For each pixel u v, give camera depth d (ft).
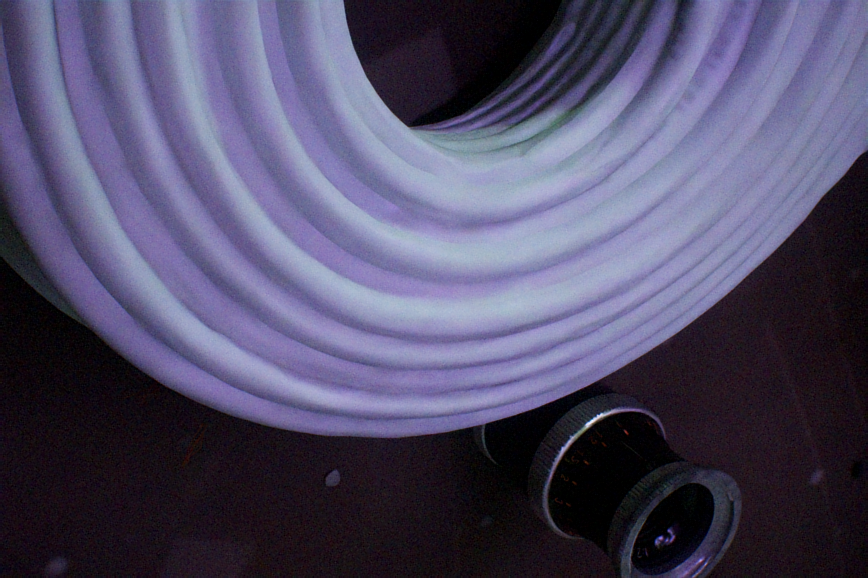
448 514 0.990
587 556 1.097
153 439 0.825
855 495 1.273
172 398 0.820
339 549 0.947
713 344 1.070
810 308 1.117
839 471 1.242
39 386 0.768
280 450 0.881
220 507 0.875
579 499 0.853
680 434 1.095
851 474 1.255
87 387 0.785
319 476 0.908
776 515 1.217
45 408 0.776
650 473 0.826
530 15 0.842
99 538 0.834
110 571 0.849
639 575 0.839
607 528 0.831
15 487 0.788
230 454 0.861
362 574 0.969
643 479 0.823
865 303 1.155
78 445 0.798
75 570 0.835
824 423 1.197
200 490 0.860
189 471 0.849
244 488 0.879
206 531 0.877
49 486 0.799
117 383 0.795
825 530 1.271
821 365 1.158
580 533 0.884
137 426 0.815
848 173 1.070
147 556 0.860
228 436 0.854
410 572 0.995
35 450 0.784
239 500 0.881
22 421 0.772
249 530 0.896
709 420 1.108
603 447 0.852
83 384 0.783
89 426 0.797
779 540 1.237
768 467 1.180
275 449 0.879
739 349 1.090
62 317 0.758
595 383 0.911
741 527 1.196
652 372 1.045
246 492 0.881
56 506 0.808
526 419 0.895
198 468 0.852
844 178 1.070
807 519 1.247
